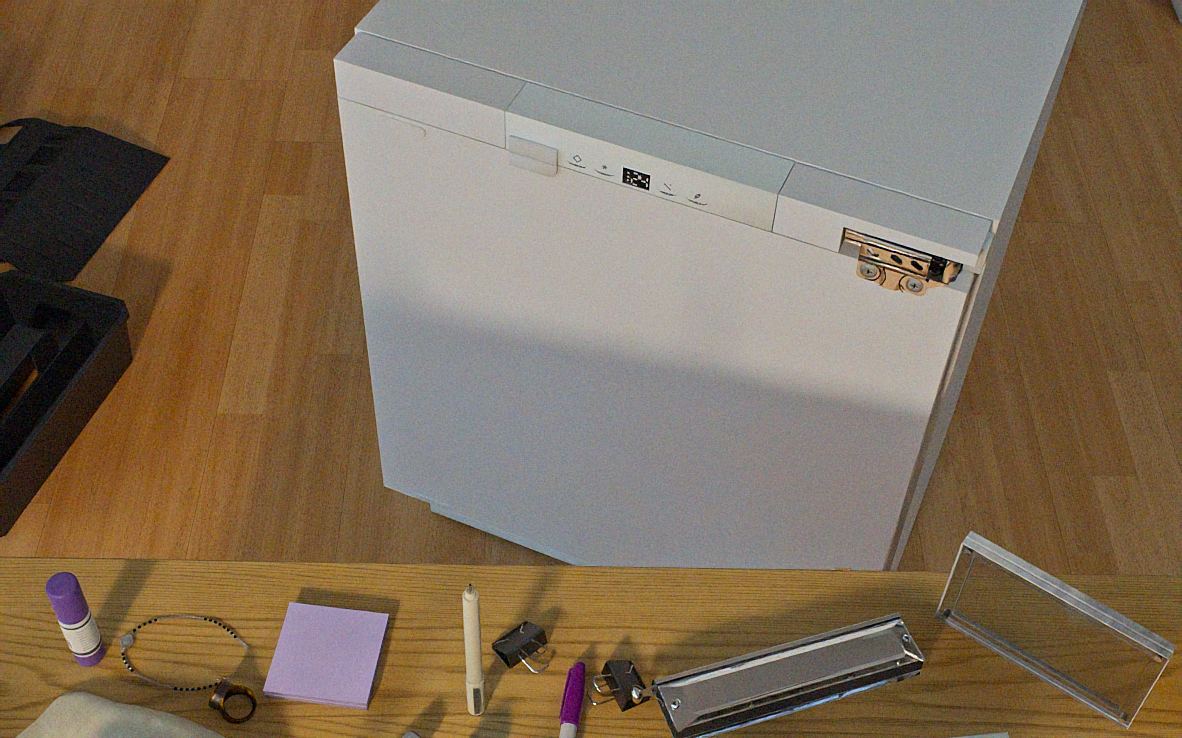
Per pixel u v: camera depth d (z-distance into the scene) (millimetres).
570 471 1629
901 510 1483
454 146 1355
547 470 1646
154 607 1048
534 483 1673
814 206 1233
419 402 1654
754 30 1389
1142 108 2652
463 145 1349
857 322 1304
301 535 1990
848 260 1259
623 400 1508
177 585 1061
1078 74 2711
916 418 1357
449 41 1362
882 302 1276
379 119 1366
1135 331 2291
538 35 1373
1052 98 1572
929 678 1032
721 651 1040
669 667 1031
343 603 1055
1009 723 1011
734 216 1277
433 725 996
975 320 1566
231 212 2396
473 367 1571
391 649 1032
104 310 2137
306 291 2286
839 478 1457
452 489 1749
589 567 1083
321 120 2553
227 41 2689
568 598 1065
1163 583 1091
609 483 1616
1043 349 2259
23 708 993
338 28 2726
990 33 1399
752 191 1249
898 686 1027
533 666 1027
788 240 1271
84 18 2719
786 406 1416
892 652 1011
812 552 1556
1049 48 1387
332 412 2131
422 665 1025
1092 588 1086
